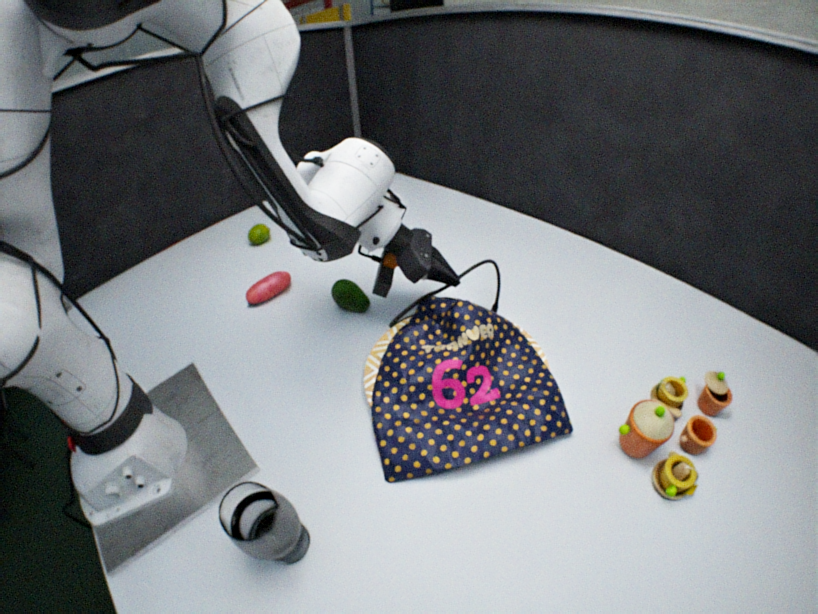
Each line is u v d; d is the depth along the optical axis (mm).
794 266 543
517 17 723
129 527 371
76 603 721
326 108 1237
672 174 679
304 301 774
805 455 392
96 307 802
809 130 415
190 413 534
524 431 478
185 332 711
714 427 432
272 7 272
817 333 546
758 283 622
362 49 1129
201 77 265
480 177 1100
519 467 471
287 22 294
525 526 404
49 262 280
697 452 434
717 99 522
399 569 372
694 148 613
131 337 703
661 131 646
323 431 530
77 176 718
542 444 495
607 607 308
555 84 768
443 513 428
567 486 440
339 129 1326
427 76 1018
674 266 775
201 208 1062
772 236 558
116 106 720
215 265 915
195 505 412
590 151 801
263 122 327
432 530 410
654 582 318
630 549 357
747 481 389
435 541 398
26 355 210
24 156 199
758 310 645
